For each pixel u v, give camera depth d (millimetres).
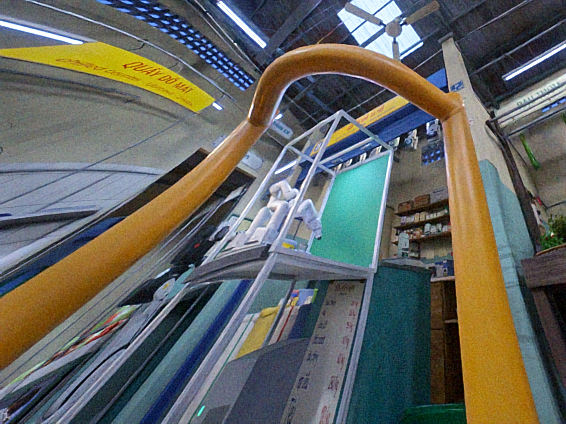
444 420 872
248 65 5147
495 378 163
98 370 1873
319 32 4673
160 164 2855
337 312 1048
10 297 265
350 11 2321
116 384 2319
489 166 1110
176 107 3289
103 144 2658
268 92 472
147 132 2909
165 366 1397
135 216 308
